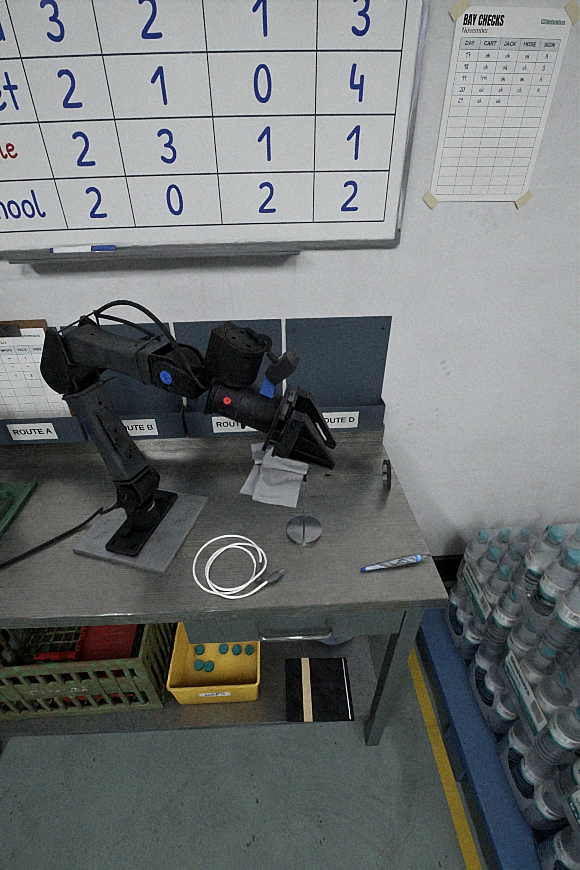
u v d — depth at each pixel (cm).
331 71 68.0
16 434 103.2
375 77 68.7
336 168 76.3
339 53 66.6
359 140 73.8
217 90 68.8
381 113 71.6
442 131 74.6
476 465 123.3
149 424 103.4
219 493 97.6
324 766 119.5
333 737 125.8
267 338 52.7
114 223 79.9
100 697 118.0
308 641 133.8
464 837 105.3
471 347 100.6
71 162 73.7
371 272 89.1
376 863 101.6
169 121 70.9
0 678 100.4
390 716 130.4
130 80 67.4
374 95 70.1
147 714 116.0
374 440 114.1
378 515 90.6
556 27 66.5
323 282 89.9
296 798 113.2
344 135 73.3
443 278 90.5
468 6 64.7
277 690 121.1
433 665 130.2
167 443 111.5
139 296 89.8
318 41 65.6
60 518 91.3
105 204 77.9
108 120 70.4
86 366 69.4
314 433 54.4
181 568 79.4
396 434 115.1
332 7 63.3
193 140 72.7
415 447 118.1
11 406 101.7
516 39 67.3
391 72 68.3
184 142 72.8
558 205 82.8
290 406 56.5
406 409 110.4
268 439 55.1
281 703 118.1
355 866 101.3
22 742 125.1
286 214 80.4
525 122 74.2
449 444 118.1
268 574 77.9
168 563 79.1
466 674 127.0
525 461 123.3
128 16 62.8
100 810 111.2
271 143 73.5
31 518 91.4
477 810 109.9
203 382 57.1
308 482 100.5
